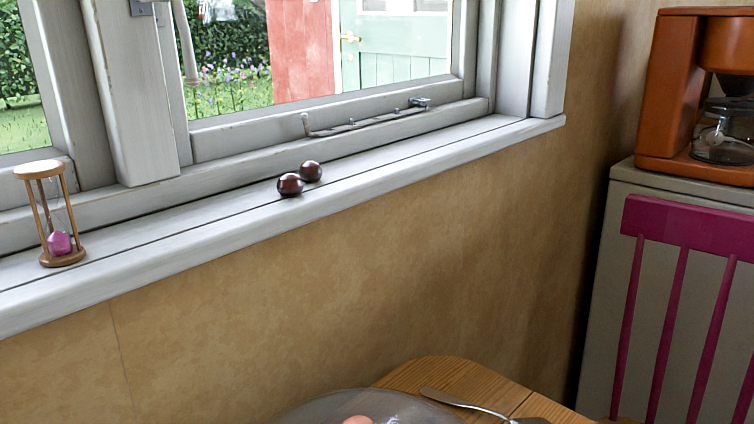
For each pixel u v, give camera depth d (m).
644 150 1.110
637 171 1.123
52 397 0.445
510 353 1.105
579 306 1.344
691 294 1.116
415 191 0.735
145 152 0.514
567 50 0.889
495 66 0.916
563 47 0.876
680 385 1.187
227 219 0.516
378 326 0.750
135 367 0.493
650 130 1.091
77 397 0.460
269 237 0.527
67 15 0.467
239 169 0.595
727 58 0.973
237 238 0.498
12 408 0.424
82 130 0.499
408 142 0.773
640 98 1.292
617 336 1.259
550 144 1.001
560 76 0.894
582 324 1.396
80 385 0.460
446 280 0.852
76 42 0.477
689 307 1.126
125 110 0.491
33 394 0.433
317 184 0.608
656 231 0.913
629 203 0.924
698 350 1.138
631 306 0.957
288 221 0.538
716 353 1.114
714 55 0.991
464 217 0.844
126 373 0.488
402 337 0.801
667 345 0.932
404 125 0.781
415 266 0.780
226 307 0.552
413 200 0.737
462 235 0.853
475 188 0.847
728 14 0.950
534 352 1.201
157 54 0.500
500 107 0.937
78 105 0.491
